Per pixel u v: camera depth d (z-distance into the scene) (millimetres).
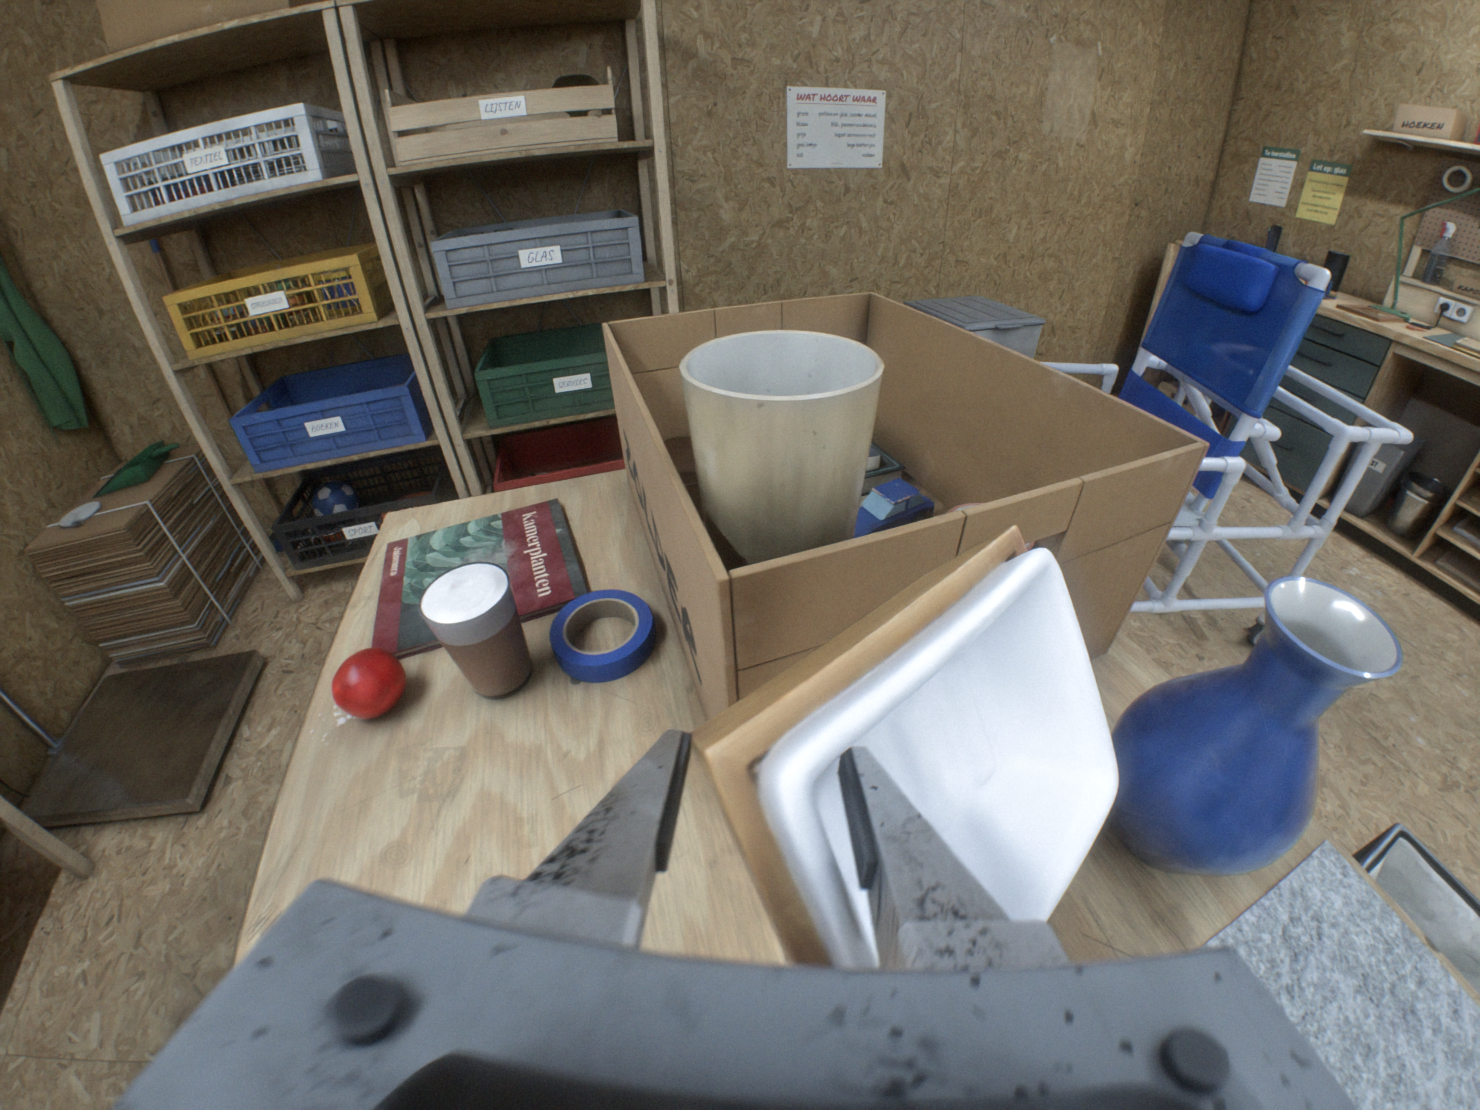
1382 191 1761
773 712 99
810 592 277
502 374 1636
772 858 92
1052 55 1964
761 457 271
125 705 1266
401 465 2113
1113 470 322
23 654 1150
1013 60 1940
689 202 1928
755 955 293
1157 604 1381
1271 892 278
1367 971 219
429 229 1672
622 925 61
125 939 805
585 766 408
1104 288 2706
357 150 1194
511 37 1482
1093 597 400
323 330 1398
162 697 1306
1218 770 250
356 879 322
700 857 347
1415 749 1060
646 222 1879
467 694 466
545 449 2211
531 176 1726
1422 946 217
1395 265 1797
